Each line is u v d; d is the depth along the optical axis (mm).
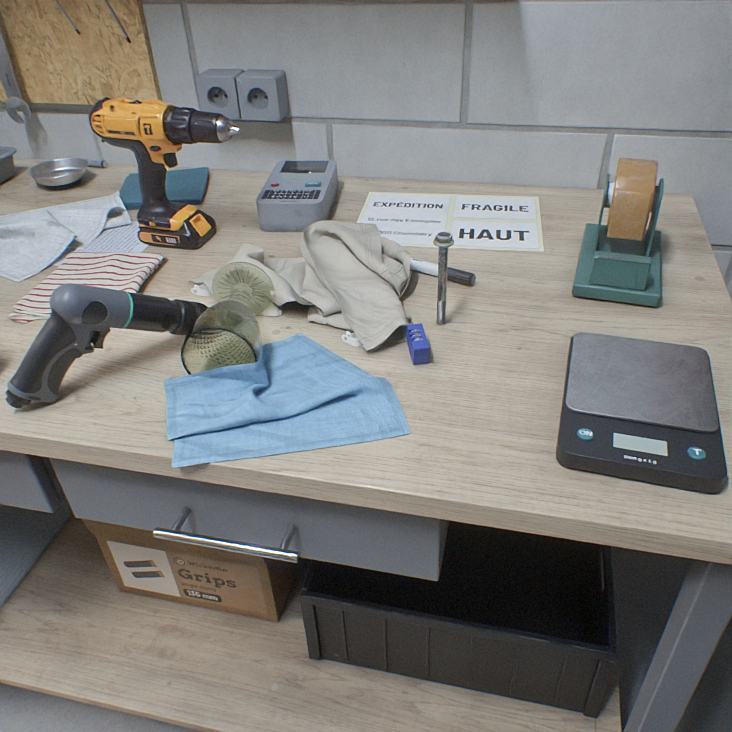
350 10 1117
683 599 702
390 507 645
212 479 683
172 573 1261
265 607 1256
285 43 1172
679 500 609
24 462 794
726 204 1161
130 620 1296
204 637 1261
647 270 845
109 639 1265
